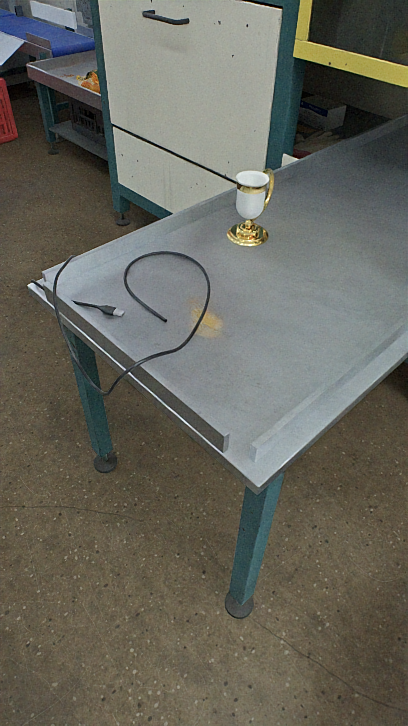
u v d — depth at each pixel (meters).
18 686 0.892
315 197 1.062
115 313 0.761
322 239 0.942
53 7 2.624
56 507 1.145
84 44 2.429
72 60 2.395
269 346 0.728
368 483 1.207
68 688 0.892
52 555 1.065
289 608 0.998
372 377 0.688
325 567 1.059
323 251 0.912
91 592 1.012
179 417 0.631
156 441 1.282
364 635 0.965
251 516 0.711
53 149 2.532
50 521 1.120
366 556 1.078
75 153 2.546
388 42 1.091
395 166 1.185
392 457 1.262
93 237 1.974
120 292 0.812
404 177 1.143
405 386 1.438
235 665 0.924
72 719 0.859
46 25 2.686
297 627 0.973
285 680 0.908
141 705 0.876
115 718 0.862
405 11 1.073
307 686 0.902
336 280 0.848
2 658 0.923
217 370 0.691
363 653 0.942
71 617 0.977
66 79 2.256
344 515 1.146
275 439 0.591
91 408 1.044
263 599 1.010
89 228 2.023
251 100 1.253
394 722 0.865
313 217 1.001
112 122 1.728
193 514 1.140
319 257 0.898
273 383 0.676
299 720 0.865
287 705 0.881
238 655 0.936
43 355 1.497
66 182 2.311
